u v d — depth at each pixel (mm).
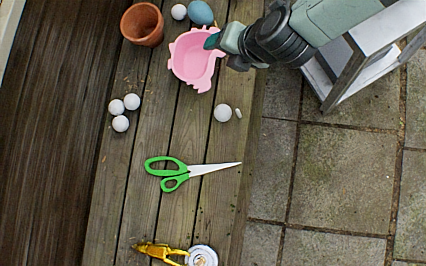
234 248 1267
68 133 811
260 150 1586
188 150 840
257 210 1532
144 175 845
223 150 826
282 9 472
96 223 840
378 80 1558
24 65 626
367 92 1556
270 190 1541
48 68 708
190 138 845
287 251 1472
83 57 838
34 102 678
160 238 807
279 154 1568
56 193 781
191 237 798
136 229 821
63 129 792
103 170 866
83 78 848
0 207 605
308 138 1561
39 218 728
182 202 817
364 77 1424
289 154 1560
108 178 859
